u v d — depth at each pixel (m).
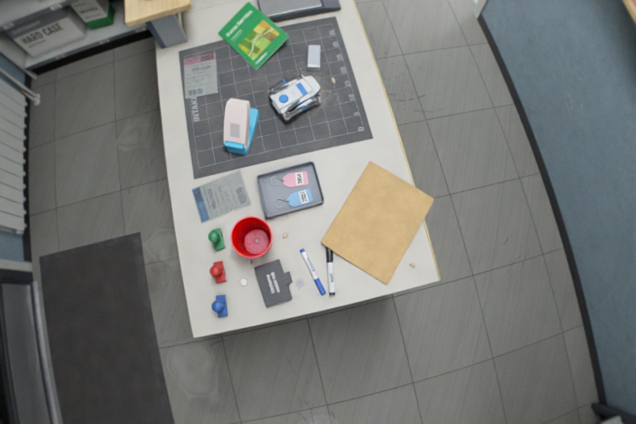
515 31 1.888
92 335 1.861
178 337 1.864
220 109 1.110
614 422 1.495
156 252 1.955
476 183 2.008
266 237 1.026
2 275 1.691
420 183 2.012
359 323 1.870
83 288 1.913
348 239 1.022
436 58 2.172
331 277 0.992
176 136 1.099
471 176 2.017
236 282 1.010
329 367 1.827
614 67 1.289
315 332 1.863
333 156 1.078
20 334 1.719
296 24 1.170
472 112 2.096
